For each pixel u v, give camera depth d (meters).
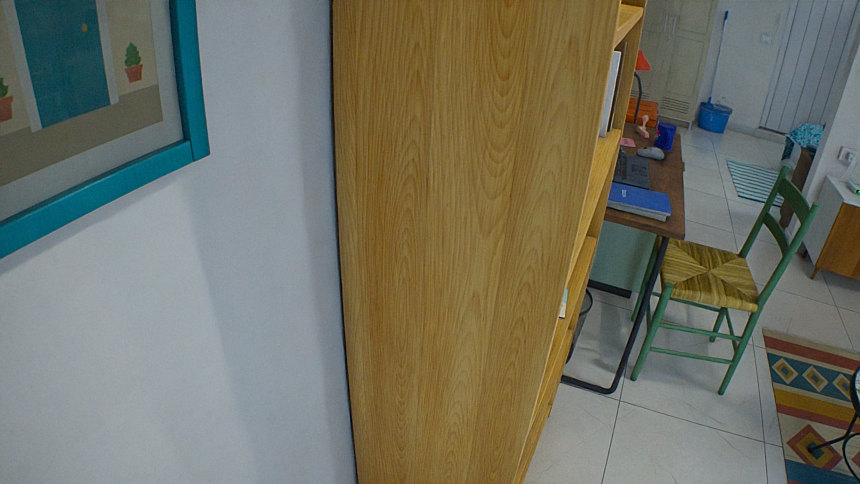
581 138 0.458
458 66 0.476
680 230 1.404
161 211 0.385
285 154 0.522
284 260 0.569
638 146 2.037
